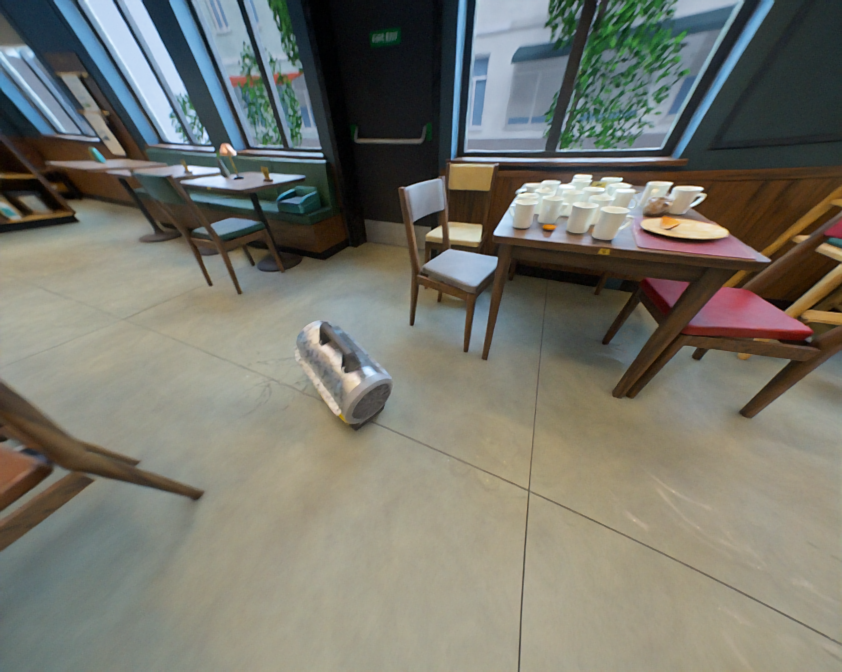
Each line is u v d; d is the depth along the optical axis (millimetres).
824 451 1084
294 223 2449
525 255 1051
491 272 1379
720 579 794
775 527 892
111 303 2036
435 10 1590
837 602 780
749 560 828
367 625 719
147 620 752
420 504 927
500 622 719
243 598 767
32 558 874
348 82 2177
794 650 713
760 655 703
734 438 1114
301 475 1012
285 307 1955
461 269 1406
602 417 1186
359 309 1916
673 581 786
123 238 3189
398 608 740
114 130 3399
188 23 2336
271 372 1437
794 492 970
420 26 1811
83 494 999
